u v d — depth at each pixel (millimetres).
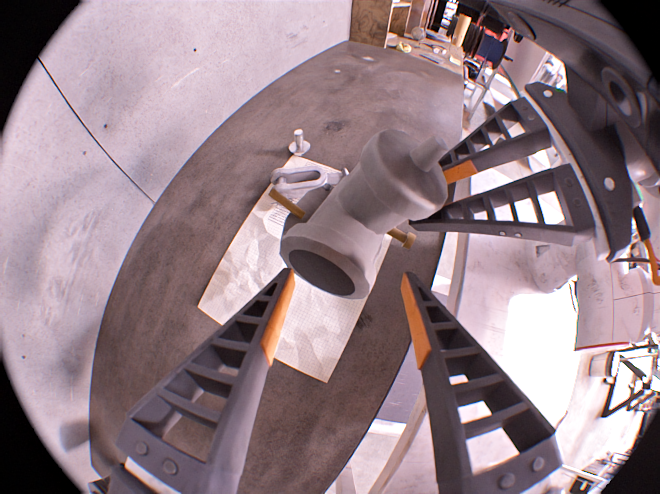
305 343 298
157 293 306
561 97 53
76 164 139
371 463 852
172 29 162
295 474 211
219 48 298
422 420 233
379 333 310
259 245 348
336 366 290
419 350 71
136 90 190
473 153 106
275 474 207
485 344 273
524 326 282
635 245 866
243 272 331
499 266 321
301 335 302
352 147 435
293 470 215
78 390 140
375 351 300
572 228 53
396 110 500
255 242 349
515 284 310
